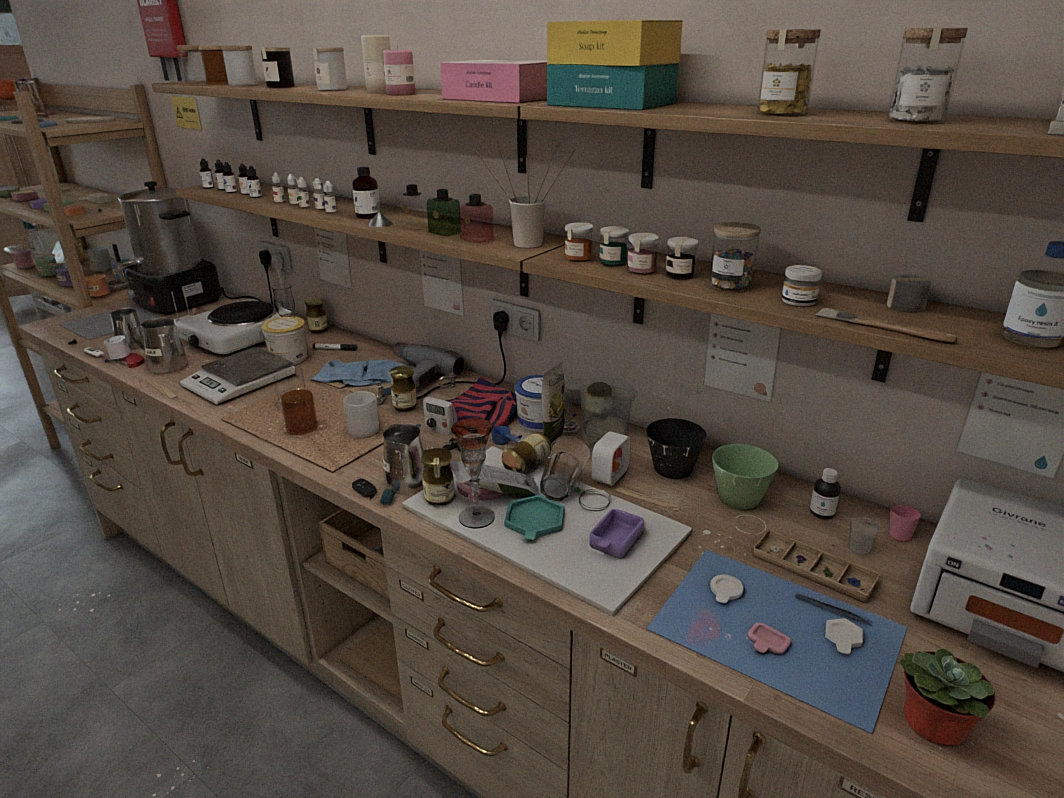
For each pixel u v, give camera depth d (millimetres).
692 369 1609
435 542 1367
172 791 1891
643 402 1725
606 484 1532
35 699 2159
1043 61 1057
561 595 1234
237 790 1891
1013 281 1180
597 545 1312
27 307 5266
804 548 1323
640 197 1532
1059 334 1056
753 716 1034
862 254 1305
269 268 2486
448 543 1362
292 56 2026
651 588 1246
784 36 1102
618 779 1356
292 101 1759
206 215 2608
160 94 2501
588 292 1705
